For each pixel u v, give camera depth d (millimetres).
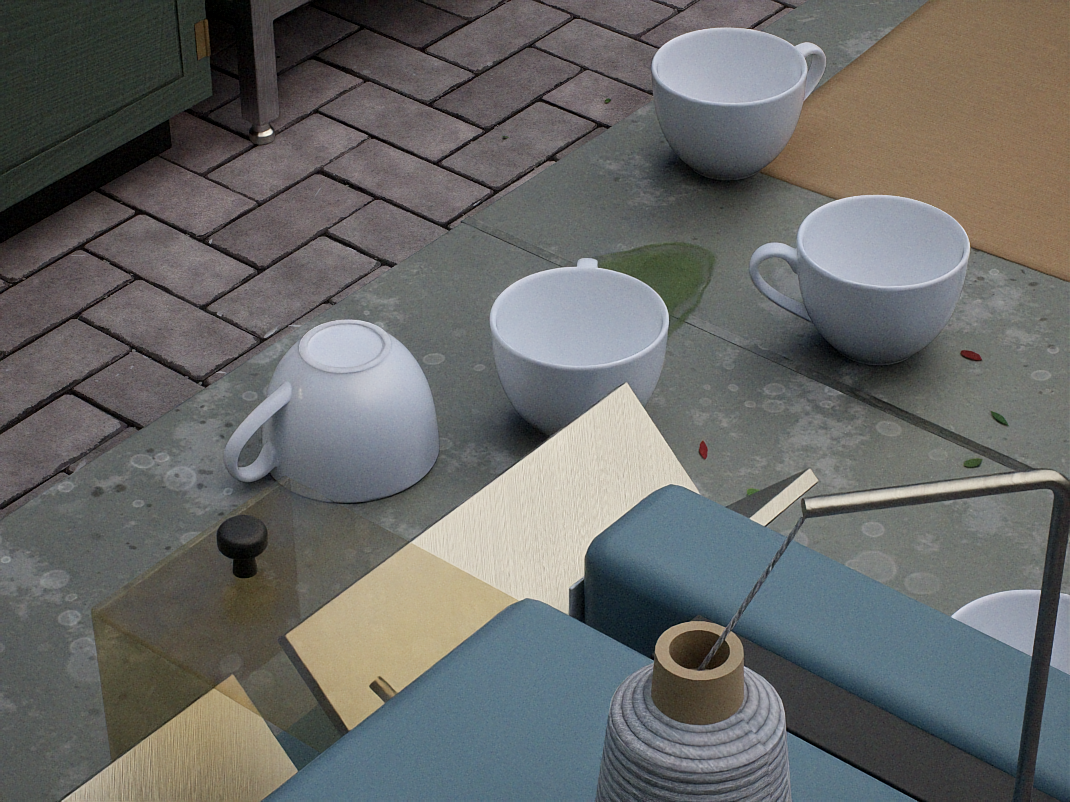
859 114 1790
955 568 1415
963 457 1491
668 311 1606
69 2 3154
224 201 3397
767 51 1738
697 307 1610
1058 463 1487
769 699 811
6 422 3030
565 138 3517
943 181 1722
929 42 1868
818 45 1866
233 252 3307
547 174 1732
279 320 3188
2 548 1433
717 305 1612
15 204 3316
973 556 1423
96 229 3350
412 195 3406
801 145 1759
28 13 3109
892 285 1596
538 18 3779
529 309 1520
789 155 1749
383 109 3579
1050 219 1686
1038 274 1637
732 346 1578
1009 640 1305
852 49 1862
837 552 1426
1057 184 1719
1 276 3270
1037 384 1546
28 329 3176
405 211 3377
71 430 3016
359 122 3552
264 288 3241
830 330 1539
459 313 1607
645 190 1716
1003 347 1576
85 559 1425
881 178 1726
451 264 1649
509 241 1669
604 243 1667
